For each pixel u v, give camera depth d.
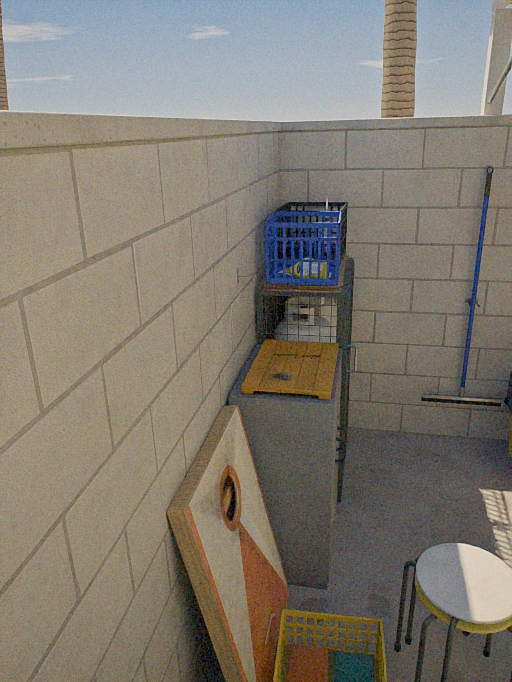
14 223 0.777
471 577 1.713
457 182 2.838
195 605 1.783
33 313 0.832
